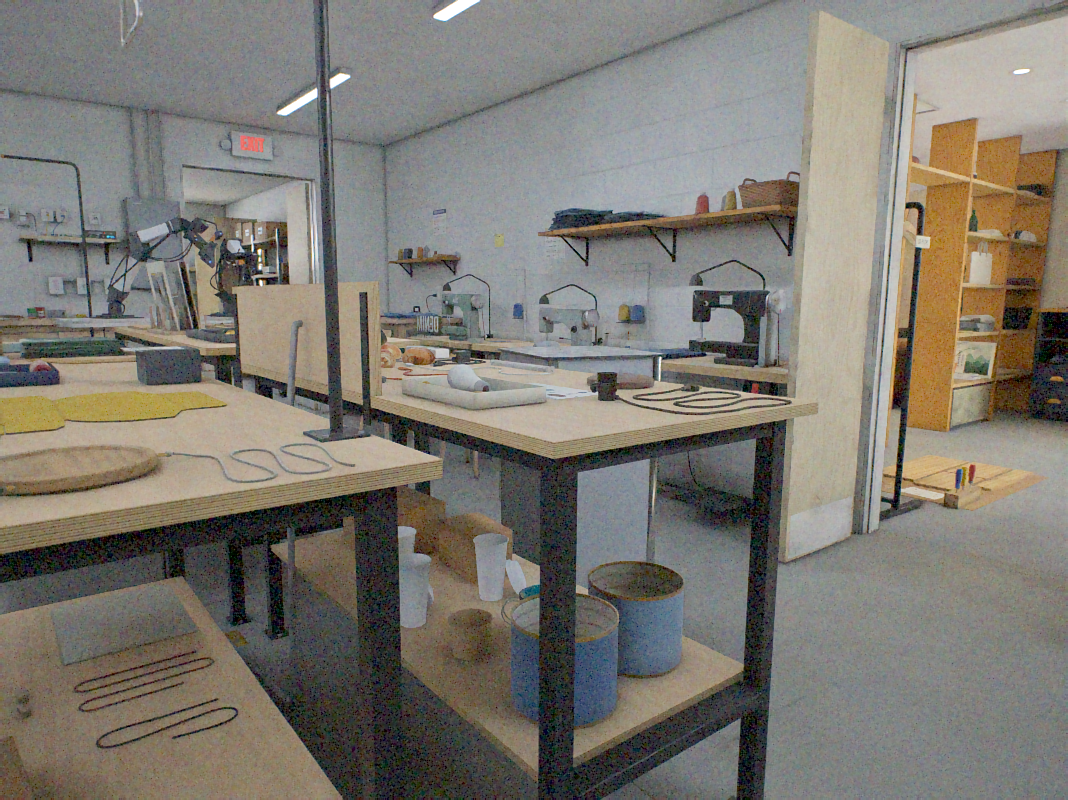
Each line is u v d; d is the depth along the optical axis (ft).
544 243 15.733
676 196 12.681
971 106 16.611
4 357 7.570
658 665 4.631
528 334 16.491
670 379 13.175
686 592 8.392
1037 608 8.010
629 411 3.936
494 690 4.468
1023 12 8.345
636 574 5.190
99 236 16.669
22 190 16.119
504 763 5.278
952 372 18.592
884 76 9.308
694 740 4.173
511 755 3.881
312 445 2.974
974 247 20.534
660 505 11.952
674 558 9.497
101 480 2.289
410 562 5.464
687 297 12.687
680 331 12.884
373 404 4.501
